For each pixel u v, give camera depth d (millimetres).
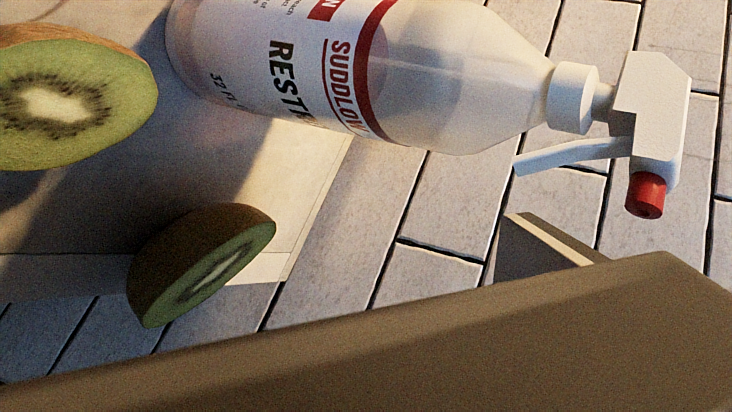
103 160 197
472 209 319
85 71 158
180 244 203
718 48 352
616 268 50
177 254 201
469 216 317
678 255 286
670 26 368
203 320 308
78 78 158
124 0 197
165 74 216
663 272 50
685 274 51
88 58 157
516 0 403
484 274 297
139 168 210
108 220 201
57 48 149
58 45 149
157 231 221
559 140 334
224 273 227
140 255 202
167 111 219
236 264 232
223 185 250
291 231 298
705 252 285
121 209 205
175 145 224
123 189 205
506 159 333
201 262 203
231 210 223
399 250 312
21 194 173
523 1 401
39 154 158
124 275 209
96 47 158
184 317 311
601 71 357
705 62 348
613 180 315
